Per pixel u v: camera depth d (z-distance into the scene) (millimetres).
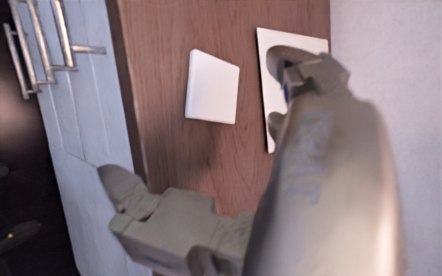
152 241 78
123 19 195
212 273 87
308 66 116
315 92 99
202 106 249
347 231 52
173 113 234
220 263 91
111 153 324
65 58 239
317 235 53
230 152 298
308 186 60
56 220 907
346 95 88
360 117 72
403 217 499
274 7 355
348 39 509
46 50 332
